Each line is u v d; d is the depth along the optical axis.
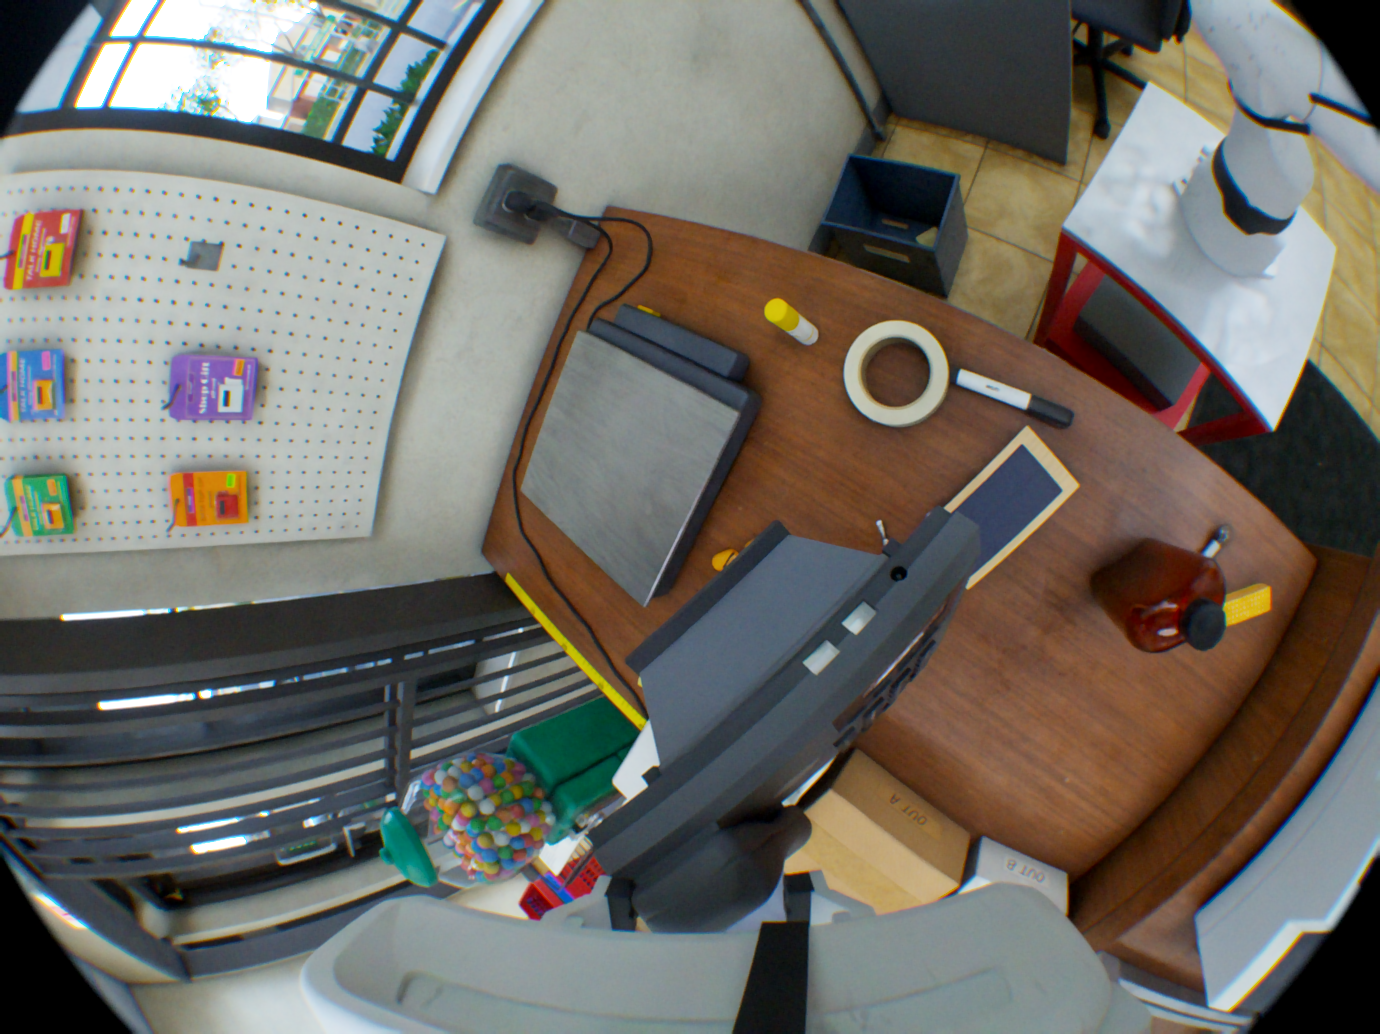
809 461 0.541
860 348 0.477
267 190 0.324
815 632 0.209
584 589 0.758
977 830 0.408
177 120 0.211
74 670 0.195
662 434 0.583
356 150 0.468
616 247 0.711
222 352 0.379
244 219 0.321
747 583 0.265
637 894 0.123
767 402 0.570
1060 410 0.367
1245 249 0.223
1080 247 0.417
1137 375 0.644
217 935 0.552
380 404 0.605
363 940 0.065
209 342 0.358
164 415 0.339
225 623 0.457
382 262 0.497
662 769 0.196
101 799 0.276
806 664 0.167
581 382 0.665
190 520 0.406
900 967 0.067
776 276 0.556
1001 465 0.403
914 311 0.463
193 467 0.400
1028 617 0.400
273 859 0.971
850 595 0.212
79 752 0.284
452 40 0.471
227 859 0.464
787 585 0.245
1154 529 0.321
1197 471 0.289
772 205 1.032
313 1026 0.650
